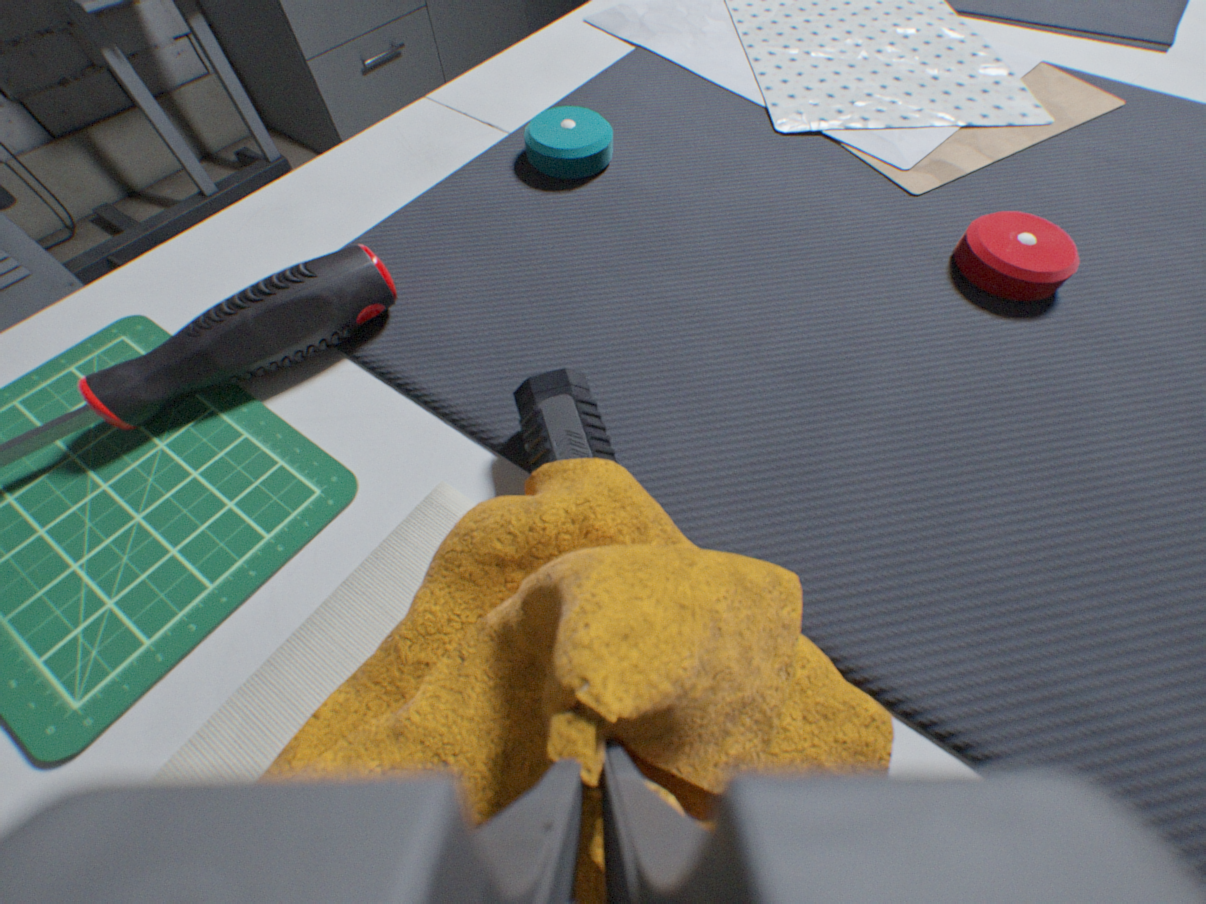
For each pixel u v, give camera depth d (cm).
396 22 172.8
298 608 20.4
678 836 6.7
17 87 146.0
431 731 16.2
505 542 17.9
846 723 17.4
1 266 125.1
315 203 33.3
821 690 17.6
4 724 18.2
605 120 35.1
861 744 17.3
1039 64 44.0
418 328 27.8
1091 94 41.6
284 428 24.3
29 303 132.6
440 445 24.3
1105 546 22.3
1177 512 23.2
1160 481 24.0
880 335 28.3
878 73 42.6
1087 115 40.0
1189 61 45.4
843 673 19.4
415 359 26.7
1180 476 24.1
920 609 20.7
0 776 17.5
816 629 20.2
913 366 27.2
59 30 147.1
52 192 160.3
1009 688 19.2
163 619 19.8
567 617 12.8
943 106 40.1
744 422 25.2
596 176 35.2
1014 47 45.2
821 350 27.6
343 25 160.3
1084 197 35.0
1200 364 27.6
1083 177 36.2
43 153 154.9
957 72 42.8
